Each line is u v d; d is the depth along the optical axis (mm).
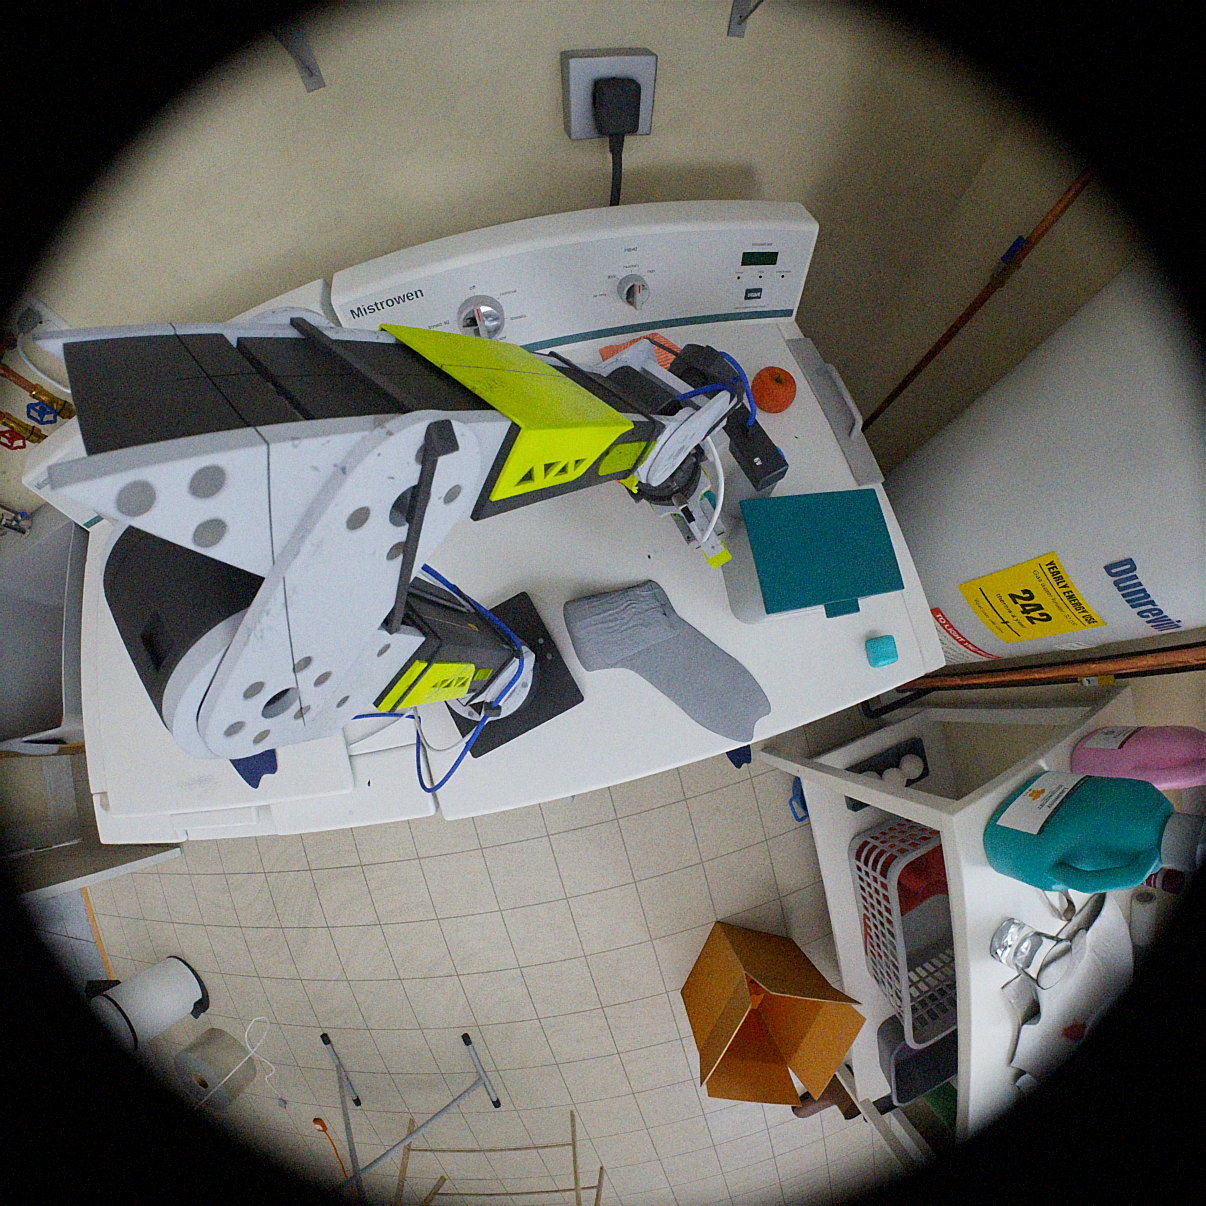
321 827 441
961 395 780
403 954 1165
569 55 304
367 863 1238
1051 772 444
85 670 471
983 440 429
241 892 1181
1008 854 397
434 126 373
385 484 80
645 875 1250
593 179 511
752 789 1312
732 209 457
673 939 1198
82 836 1162
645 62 318
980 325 657
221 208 353
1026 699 770
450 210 505
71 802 1173
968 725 978
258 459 55
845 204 590
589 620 450
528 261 453
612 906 1225
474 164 444
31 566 633
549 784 460
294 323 87
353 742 466
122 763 423
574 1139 900
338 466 70
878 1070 805
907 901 932
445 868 1245
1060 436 308
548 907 1222
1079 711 581
